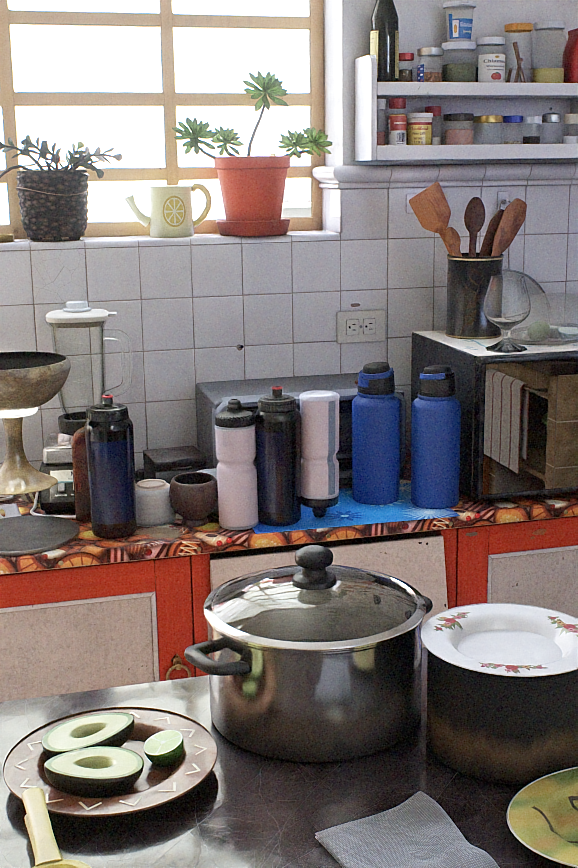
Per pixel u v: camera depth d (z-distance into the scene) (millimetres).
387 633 1175
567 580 2217
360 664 1162
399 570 2084
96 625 1979
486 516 2114
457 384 2187
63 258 2286
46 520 2070
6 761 1156
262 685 1173
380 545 2074
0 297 2270
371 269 2464
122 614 1987
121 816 1090
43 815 1031
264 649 1159
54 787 1118
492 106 2457
